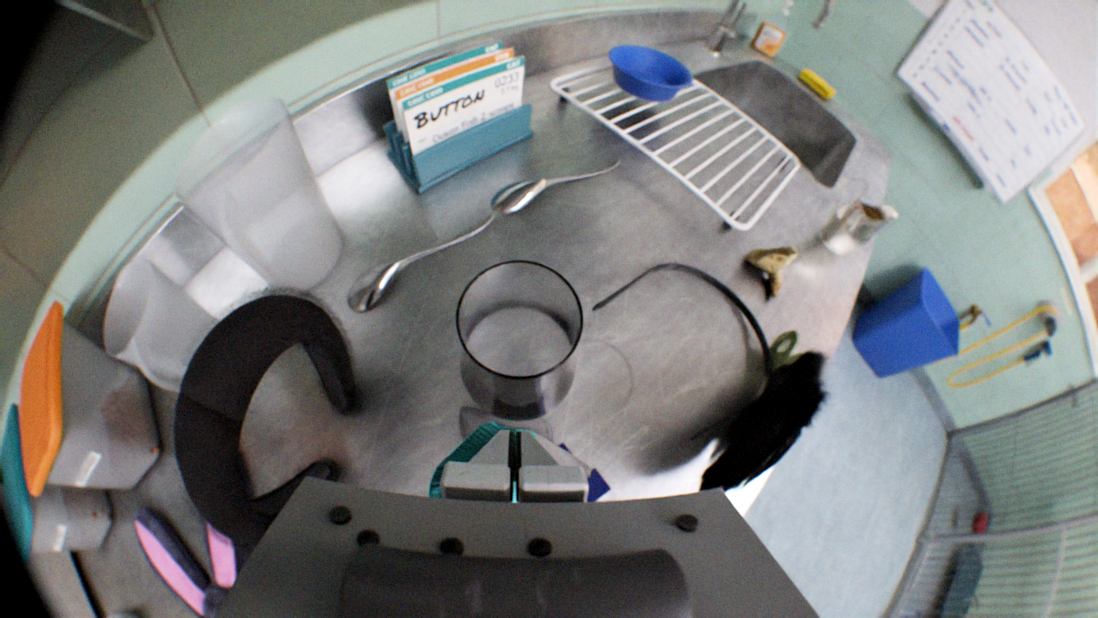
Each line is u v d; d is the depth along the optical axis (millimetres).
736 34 799
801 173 521
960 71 602
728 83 749
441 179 364
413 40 319
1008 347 928
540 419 278
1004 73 425
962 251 1021
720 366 338
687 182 394
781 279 381
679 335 343
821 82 736
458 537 70
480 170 384
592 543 74
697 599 57
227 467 94
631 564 57
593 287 347
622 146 445
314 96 277
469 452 149
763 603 53
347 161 359
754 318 354
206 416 89
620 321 338
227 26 131
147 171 144
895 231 1302
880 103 1010
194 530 155
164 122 135
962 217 950
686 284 370
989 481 1189
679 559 70
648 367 324
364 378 270
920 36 660
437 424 269
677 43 662
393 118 373
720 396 325
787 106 805
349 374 224
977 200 843
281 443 227
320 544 55
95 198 90
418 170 329
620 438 293
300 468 203
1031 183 546
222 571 142
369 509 72
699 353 339
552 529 78
